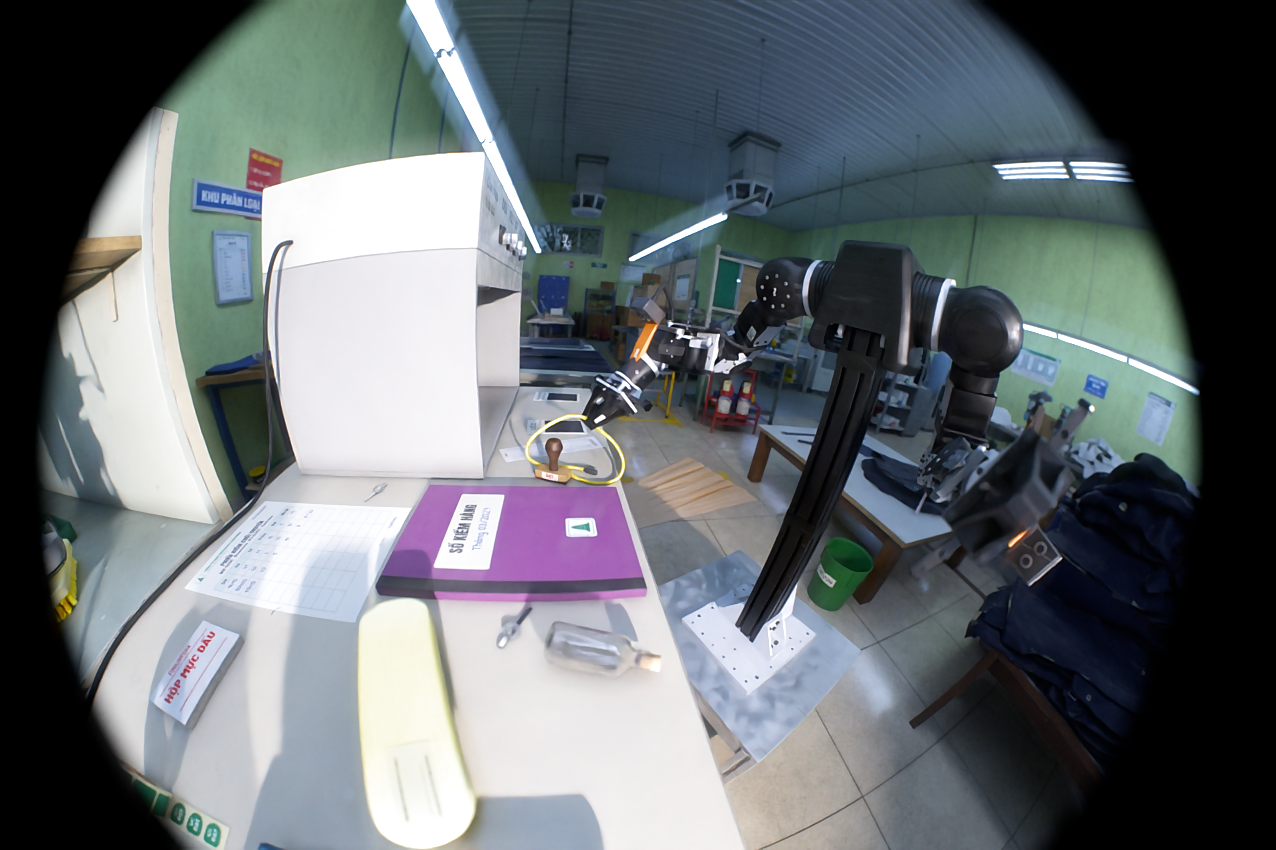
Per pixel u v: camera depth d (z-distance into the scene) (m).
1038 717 0.394
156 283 0.153
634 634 0.308
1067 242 1.914
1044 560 0.148
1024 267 2.876
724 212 3.450
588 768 0.188
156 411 0.204
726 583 0.809
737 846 0.134
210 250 0.793
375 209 0.318
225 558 0.260
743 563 0.882
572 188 8.056
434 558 0.344
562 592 0.331
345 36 0.860
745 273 2.809
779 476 2.479
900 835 0.413
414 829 0.103
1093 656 0.276
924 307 0.282
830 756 0.702
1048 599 0.516
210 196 0.651
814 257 8.646
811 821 0.530
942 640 1.045
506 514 0.438
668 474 2.305
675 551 1.605
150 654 0.112
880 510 1.307
